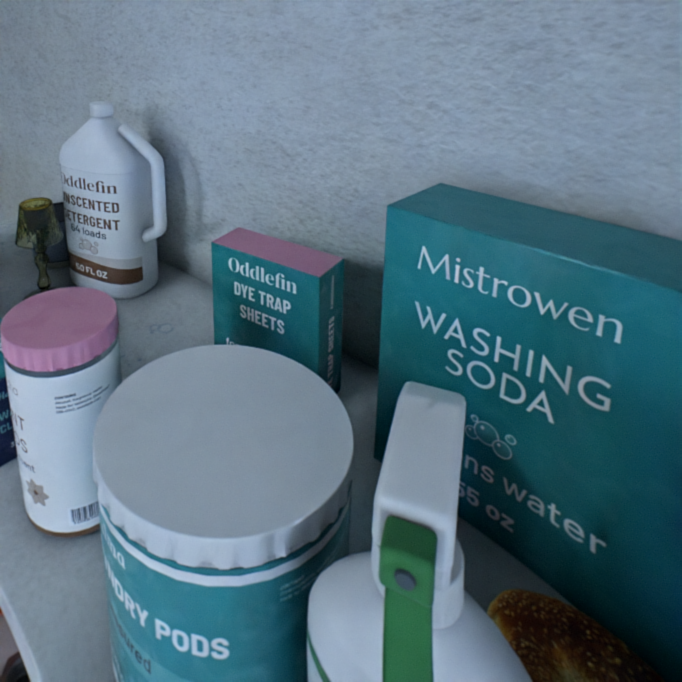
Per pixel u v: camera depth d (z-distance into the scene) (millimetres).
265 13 631
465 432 418
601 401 340
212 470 304
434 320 421
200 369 387
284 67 626
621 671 338
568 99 430
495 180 482
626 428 333
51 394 392
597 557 363
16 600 386
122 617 313
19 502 461
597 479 351
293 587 282
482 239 380
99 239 755
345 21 558
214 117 727
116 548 301
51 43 1007
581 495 361
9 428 496
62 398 394
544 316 357
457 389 416
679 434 315
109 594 329
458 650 208
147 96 827
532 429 377
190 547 268
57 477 410
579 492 361
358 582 229
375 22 535
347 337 636
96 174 729
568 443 360
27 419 403
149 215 766
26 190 1216
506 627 351
